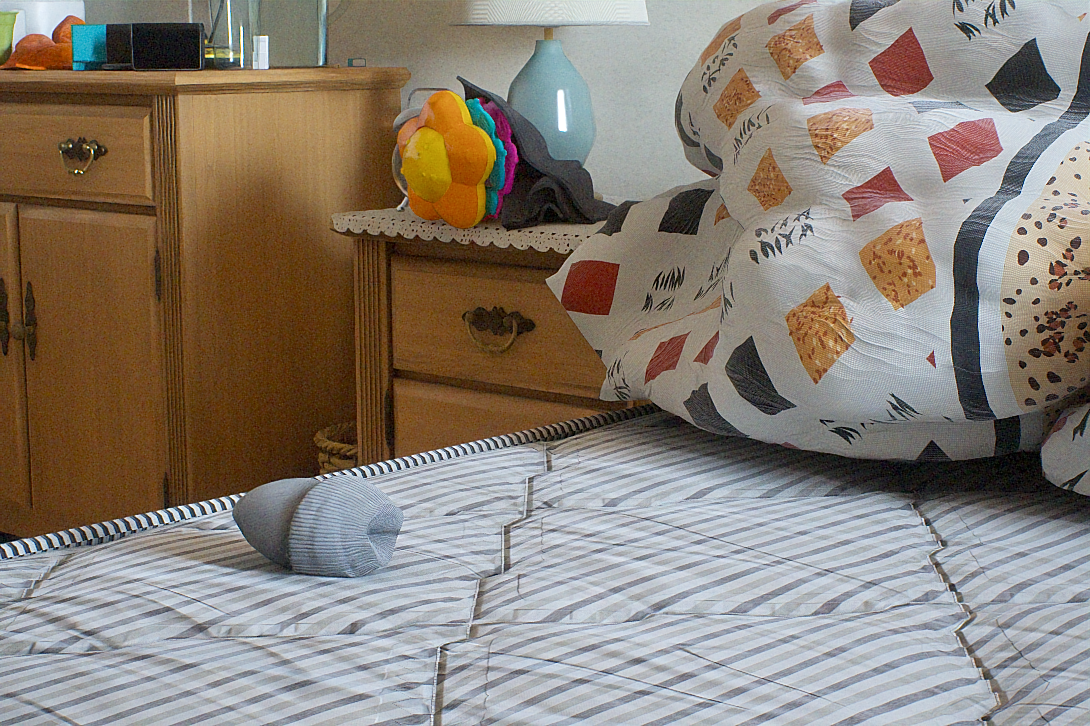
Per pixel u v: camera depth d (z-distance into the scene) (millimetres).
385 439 2471
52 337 2908
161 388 2755
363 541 1062
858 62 1400
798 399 1272
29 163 2893
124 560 1128
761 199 1363
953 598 1066
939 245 1204
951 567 1118
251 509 1089
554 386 2277
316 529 1061
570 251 2207
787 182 1338
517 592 1054
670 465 1357
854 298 1240
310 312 2851
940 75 1349
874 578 1085
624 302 1615
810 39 1439
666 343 1446
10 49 3075
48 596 1063
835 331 1238
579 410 2259
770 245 1288
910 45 1372
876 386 1232
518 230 2274
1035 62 1297
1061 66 1285
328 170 2847
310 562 1065
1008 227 1184
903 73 1371
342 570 1065
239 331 2760
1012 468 1361
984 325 1190
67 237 2852
